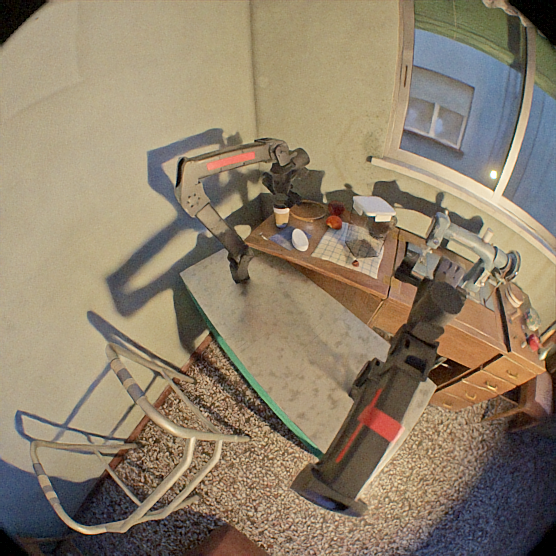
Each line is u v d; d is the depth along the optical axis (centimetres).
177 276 87.0
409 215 81.0
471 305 54.7
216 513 61.9
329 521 58.4
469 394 64.9
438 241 55.7
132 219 56.6
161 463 78.0
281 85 64.7
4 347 21.2
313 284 69.7
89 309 51.4
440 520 40.4
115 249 54.9
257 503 67.8
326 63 49.2
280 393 47.2
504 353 41.2
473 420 79.8
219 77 52.9
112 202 47.4
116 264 57.1
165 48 28.9
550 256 36.6
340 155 79.4
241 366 106.3
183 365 113.5
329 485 16.5
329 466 20.4
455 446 72.5
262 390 97.7
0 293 20.0
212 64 46.3
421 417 91.2
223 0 23.4
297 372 50.7
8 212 17.8
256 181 109.7
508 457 48.4
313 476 18.2
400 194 76.9
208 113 60.5
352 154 76.1
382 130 61.4
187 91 47.3
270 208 123.6
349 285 69.5
